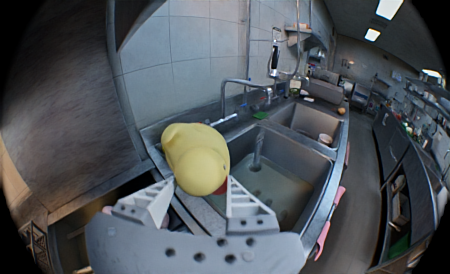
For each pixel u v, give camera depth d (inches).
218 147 6.79
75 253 7.50
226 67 27.58
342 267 20.93
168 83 20.63
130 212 3.05
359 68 124.06
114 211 2.92
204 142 6.65
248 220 3.12
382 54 83.73
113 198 18.80
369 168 56.37
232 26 23.30
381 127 67.60
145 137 20.67
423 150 16.80
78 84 9.36
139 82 17.13
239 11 22.23
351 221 34.91
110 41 11.16
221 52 24.89
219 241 2.33
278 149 28.87
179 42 18.40
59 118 8.48
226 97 30.88
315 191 21.38
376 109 116.49
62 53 5.82
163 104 21.64
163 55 17.77
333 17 75.72
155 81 18.90
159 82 19.45
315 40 41.79
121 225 2.38
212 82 26.90
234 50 26.82
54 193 8.58
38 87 4.47
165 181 5.31
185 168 4.89
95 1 5.31
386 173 40.88
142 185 23.02
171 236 2.41
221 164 5.69
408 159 23.55
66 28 4.47
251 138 30.92
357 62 122.41
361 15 42.72
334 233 33.30
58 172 9.34
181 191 16.50
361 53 110.81
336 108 42.04
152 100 19.92
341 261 23.09
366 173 53.79
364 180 50.21
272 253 2.00
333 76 55.77
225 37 23.68
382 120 68.13
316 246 12.34
